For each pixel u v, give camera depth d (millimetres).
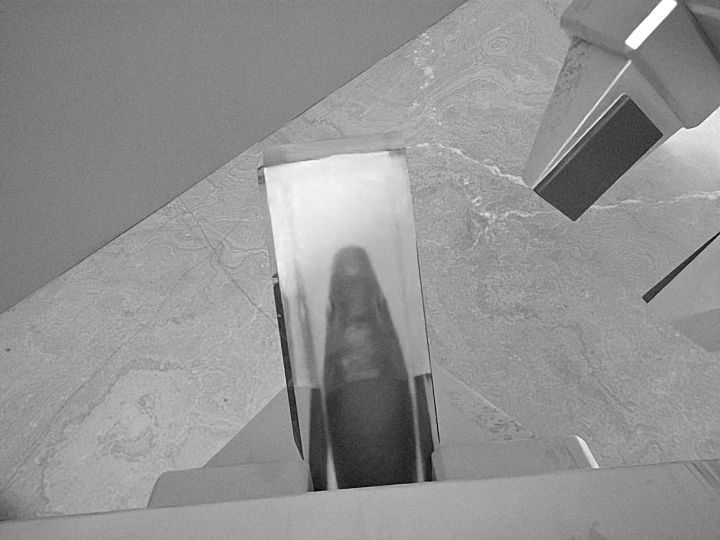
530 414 327
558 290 370
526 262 382
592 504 57
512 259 384
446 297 371
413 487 60
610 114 98
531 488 59
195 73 363
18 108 295
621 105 97
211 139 413
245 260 394
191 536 57
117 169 368
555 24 518
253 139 447
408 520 57
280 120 456
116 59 317
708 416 322
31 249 361
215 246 401
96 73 313
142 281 388
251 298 377
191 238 406
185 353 357
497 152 437
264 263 392
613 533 54
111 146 353
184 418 335
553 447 80
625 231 392
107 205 382
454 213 407
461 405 97
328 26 424
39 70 290
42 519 61
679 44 93
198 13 335
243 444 92
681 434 317
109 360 357
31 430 335
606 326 355
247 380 346
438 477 78
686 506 56
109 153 355
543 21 521
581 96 102
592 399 330
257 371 349
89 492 315
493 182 421
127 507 310
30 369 356
